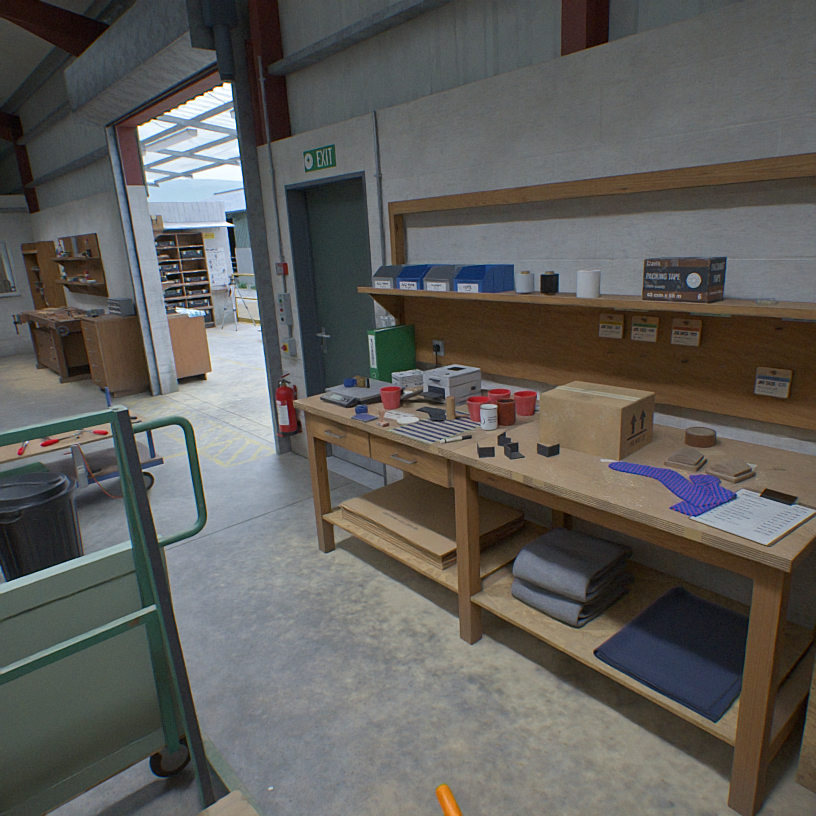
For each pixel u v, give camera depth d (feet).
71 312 30.418
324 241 14.503
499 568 9.207
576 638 7.513
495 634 8.913
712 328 7.509
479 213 10.088
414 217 11.271
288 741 7.224
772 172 6.545
